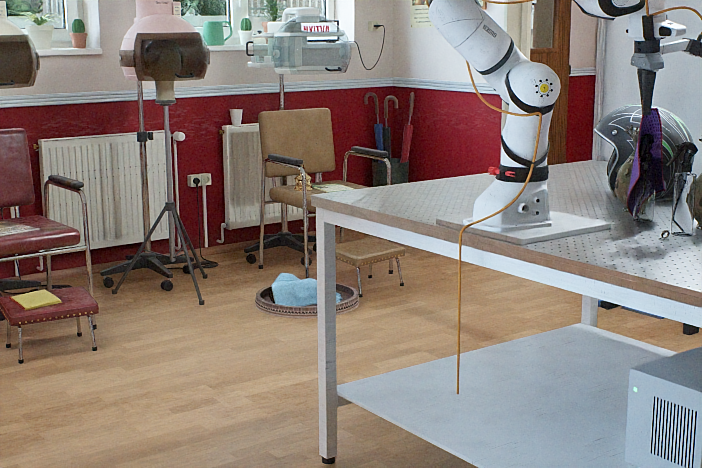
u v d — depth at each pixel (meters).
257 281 5.289
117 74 5.382
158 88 4.851
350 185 5.472
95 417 3.491
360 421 3.443
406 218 2.608
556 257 2.190
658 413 2.476
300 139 5.558
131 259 5.263
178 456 3.176
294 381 3.827
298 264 5.650
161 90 4.846
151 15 4.771
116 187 5.393
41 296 4.175
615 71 3.554
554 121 7.408
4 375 3.910
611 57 3.560
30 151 5.173
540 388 3.093
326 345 3.028
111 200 5.389
